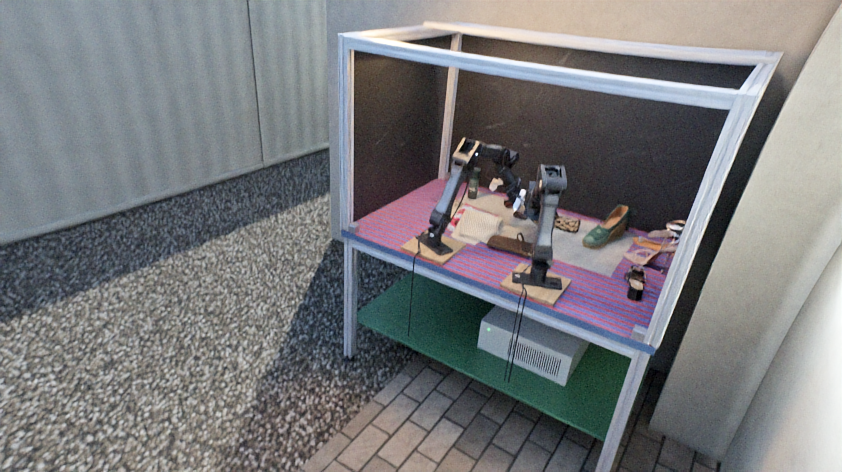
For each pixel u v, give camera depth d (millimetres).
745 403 2159
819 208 1793
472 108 2756
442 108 2779
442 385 2582
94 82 3594
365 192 2412
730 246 1967
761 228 1894
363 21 3015
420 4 2781
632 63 2280
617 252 2310
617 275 2134
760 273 1949
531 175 2714
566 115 2506
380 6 2919
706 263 2465
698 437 2325
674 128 2285
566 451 2287
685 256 1574
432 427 2349
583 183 2583
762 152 1812
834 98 1683
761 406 1919
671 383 2296
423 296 2834
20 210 3493
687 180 2334
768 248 1906
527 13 2496
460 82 2739
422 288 2904
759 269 1946
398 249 2206
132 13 3662
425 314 2689
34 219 3568
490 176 2846
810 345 1600
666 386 2315
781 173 1807
